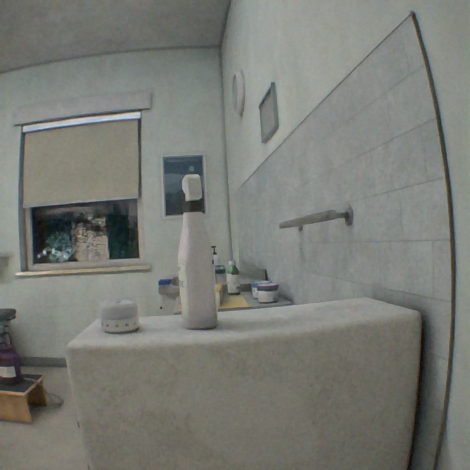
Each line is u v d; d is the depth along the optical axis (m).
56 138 3.326
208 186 3.499
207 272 0.617
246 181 2.443
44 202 3.309
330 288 1.089
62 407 2.305
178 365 0.539
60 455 1.640
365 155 0.812
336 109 0.943
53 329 3.262
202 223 0.644
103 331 0.610
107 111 3.320
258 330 0.585
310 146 1.179
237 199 2.904
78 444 1.797
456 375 0.523
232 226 3.383
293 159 1.377
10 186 3.202
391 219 0.724
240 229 2.840
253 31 1.922
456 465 0.482
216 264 2.745
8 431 1.803
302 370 0.567
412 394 0.598
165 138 3.441
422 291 0.622
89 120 3.348
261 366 0.557
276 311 0.736
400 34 0.587
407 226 0.665
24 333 3.211
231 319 0.685
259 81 1.883
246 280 2.082
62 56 3.204
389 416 0.591
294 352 0.565
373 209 0.799
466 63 0.442
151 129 3.421
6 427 1.851
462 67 0.454
